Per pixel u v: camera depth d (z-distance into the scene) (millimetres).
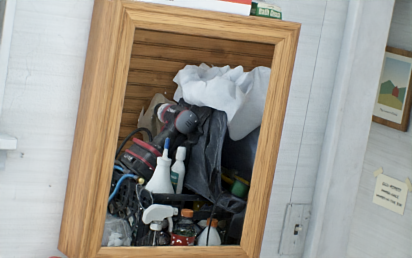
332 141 2296
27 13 1903
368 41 2299
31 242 2009
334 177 2335
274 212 2296
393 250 3399
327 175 2309
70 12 1946
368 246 3500
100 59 1929
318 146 2318
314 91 2279
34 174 1981
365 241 3514
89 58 1967
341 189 2354
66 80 1972
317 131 2308
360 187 3549
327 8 2247
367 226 3509
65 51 1958
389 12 2312
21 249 2002
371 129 3519
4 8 1883
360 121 2338
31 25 1912
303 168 2310
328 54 2276
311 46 2248
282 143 2265
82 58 1979
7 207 1967
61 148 1998
